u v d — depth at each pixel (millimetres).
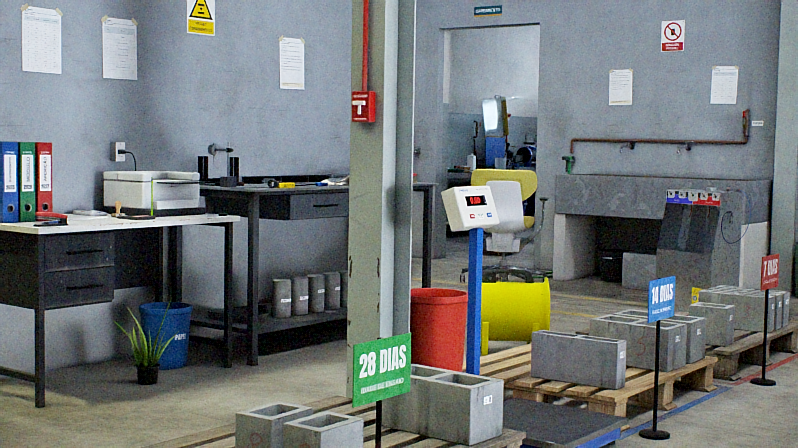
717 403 4847
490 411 3643
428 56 10479
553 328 6736
